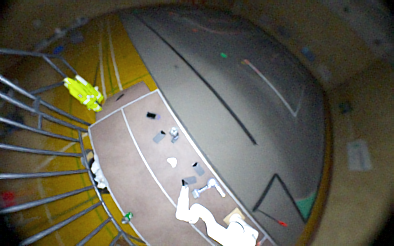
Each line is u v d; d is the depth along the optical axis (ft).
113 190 1.900
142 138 2.787
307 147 7.128
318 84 19.610
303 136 7.646
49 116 1.055
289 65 16.029
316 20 11.963
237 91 8.038
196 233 1.779
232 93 7.805
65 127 3.901
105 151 2.321
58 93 4.571
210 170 2.755
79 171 1.351
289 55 20.986
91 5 9.791
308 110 10.188
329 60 14.500
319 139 8.236
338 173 4.995
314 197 4.625
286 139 6.954
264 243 1.608
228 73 8.886
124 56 7.631
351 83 9.671
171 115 3.305
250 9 25.643
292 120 8.211
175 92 6.799
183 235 1.699
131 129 2.822
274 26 23.466
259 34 21.621
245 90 8.330
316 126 9.199
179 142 2.971
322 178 5.732
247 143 6.130
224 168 5.182
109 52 7.629
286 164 5.891
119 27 10.539
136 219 1.682
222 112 6.809
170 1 20.641
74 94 2.289
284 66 14.498
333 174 5.554
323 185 5.334
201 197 2.344
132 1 15.201
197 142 5.600
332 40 11.188
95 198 2.926
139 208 1.865
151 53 8.310
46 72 4.833
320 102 13.557
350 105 8.194
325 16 9.315
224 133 6.152
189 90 7.095
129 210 1.760
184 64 8.279
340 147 6.807
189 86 7.258
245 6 26.116
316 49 16.485
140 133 2.837
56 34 4.839
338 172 5.073
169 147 2.846
